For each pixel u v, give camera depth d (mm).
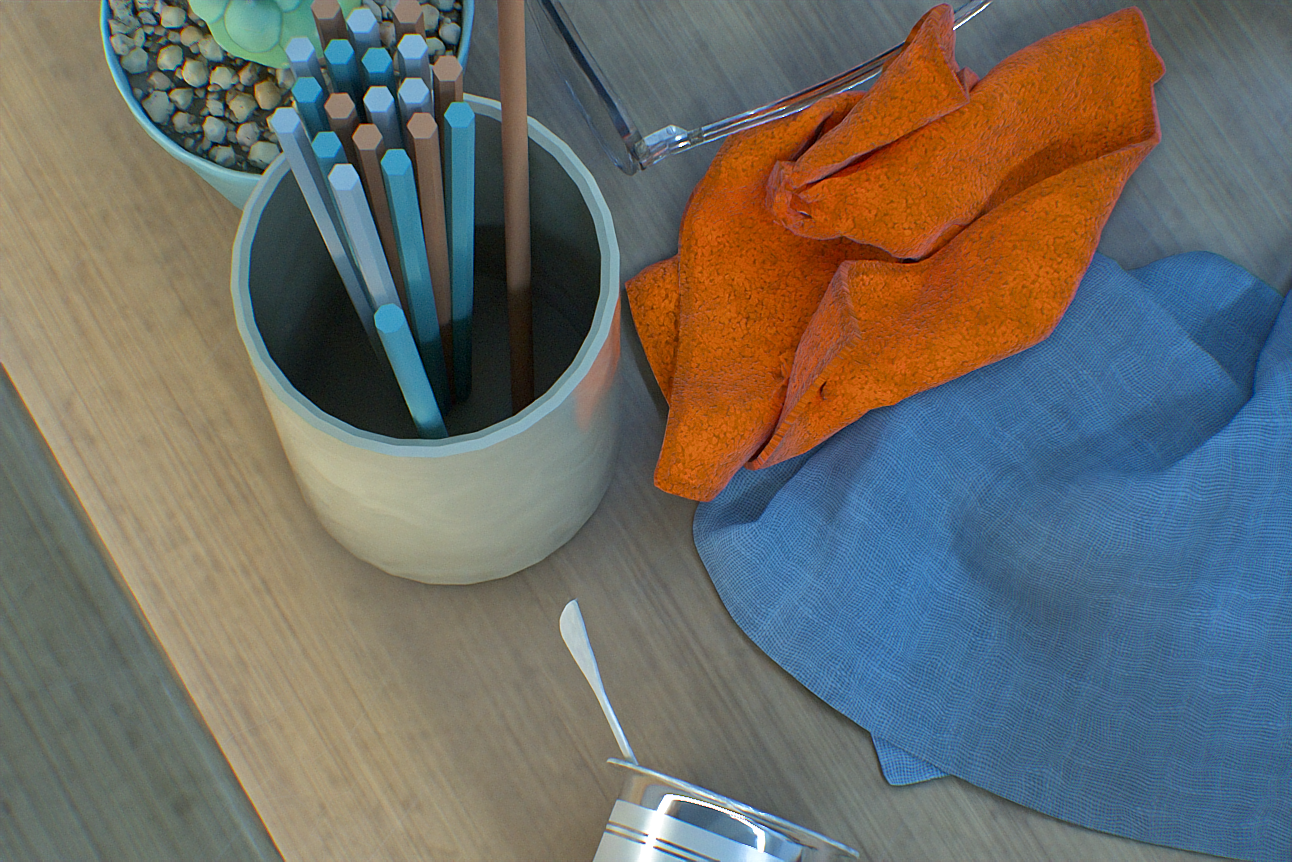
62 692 670
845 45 871
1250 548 805
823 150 819
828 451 835
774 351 835
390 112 652
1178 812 813
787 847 759
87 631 673
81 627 674
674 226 857
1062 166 853
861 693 818
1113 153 836
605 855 769
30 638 673
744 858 755
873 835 813
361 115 677
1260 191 860
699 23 873
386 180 652
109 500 837
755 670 824
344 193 646
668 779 756
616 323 737
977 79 839
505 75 709
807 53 871
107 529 835
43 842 661
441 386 807
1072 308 832
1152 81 866
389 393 838
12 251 855
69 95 868
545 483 766
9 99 867
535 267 824
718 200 839
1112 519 797
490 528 779
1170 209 858
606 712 771
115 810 663
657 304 845
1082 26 856
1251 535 804
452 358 799
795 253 847
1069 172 833
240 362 847
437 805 815
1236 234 857
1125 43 856
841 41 872
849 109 828
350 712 821
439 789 816
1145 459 816
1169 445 816
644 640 826
